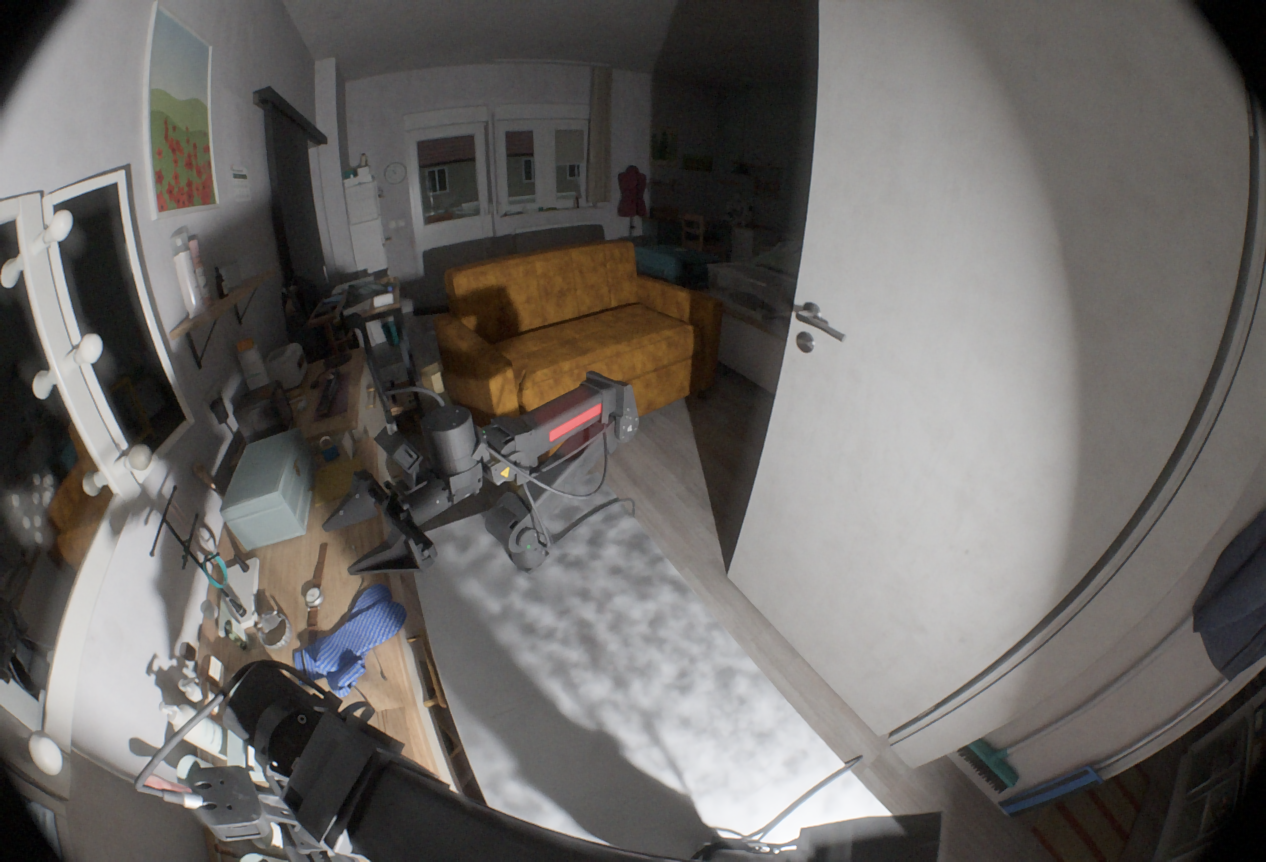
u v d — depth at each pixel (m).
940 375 0.609
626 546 0.720
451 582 0.638
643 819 0.350
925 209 0.520
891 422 0.736
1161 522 0.241
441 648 0.534
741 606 1.380
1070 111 0.208
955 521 0.640
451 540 0.714
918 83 0.406
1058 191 0.297
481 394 1.663
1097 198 0.241
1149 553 0.260
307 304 1.364
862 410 0.794
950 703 0.685
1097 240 0.270
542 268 2.093
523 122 3.774
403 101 2.865
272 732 0.126
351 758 0.113
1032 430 0.464
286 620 0.477
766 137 4.199
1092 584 0.373
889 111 0.483
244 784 0.107
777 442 1.063
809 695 1.075
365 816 0.095
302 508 0.682
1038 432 0.454
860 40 0.440
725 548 1.606
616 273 2.405
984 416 0.546
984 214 0.429
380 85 2.621
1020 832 0.433
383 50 1.980
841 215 0.677
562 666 0.529
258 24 0.590
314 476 0.800
